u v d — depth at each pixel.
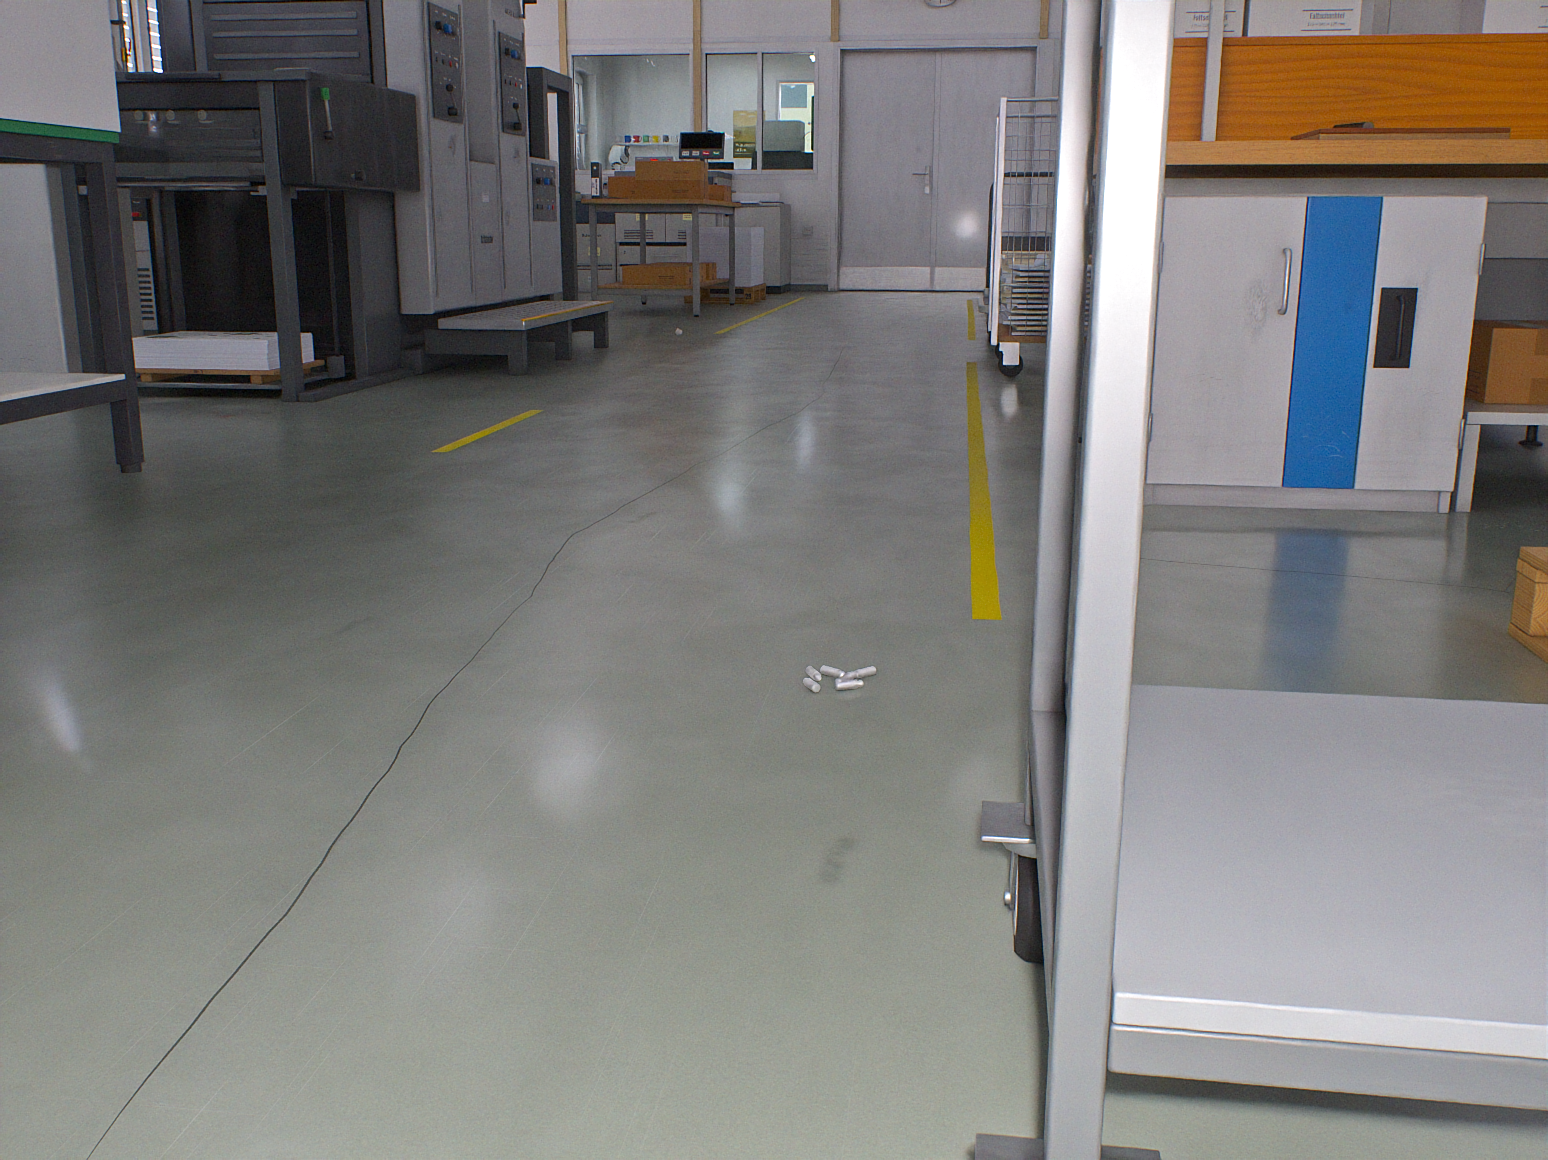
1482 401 3.077
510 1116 0.945
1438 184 3.423
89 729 1.669
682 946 1.169
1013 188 12.957
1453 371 2.875
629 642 2.025
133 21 8.424
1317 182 3.458
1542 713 1.010
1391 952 0.676
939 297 12.133
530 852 1.344
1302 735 0.965
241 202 5.253
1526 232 3.738
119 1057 1.011
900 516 2.916
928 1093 0.972
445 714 1.724
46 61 2.991
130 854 1.337
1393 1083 0.629
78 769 1.546
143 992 1.097
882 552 2.592
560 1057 1.013
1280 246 2.864
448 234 5.714
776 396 4.982
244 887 1.271
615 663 1.927
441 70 5.555
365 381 5.172
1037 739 1.002
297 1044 1.028
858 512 2.955
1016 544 2.661
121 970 1.129
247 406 4.660
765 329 8.257
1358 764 0.913
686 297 11.045
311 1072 0.994
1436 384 2.885
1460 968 0.661
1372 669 1.911
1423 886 0.744
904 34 12.694
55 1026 1.050
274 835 1.380
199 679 1.854
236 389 5.144
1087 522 0.593
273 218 4.635
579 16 13.030
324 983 1.111
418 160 5.442
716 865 1.318
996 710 1.744
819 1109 0.954
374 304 5.375
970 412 4.562
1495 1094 0.623
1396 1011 0.625
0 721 1.695
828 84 12.878
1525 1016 0.621
